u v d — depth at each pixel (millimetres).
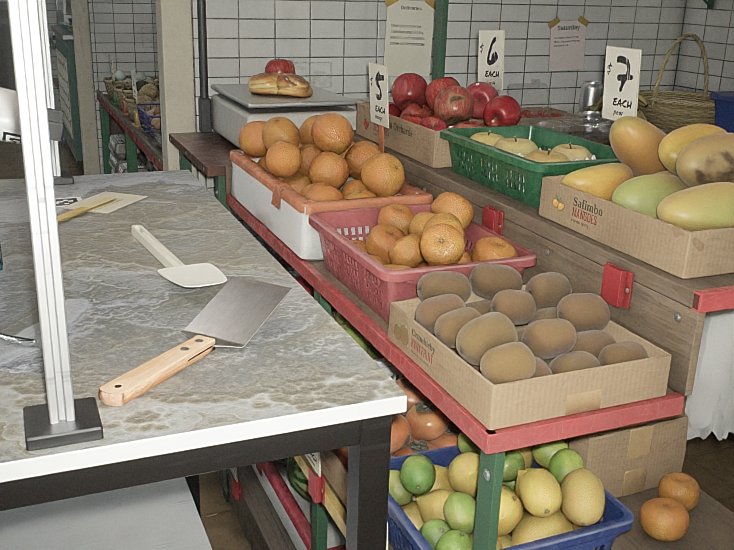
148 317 967
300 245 1464
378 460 828
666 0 2769
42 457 687
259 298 945
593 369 963
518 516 1106
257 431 755
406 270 1157
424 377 1052
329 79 2407
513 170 1370
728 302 1002
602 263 1141
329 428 795
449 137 1522
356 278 1292
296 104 1940
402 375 1627
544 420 957
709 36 2726
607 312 1083
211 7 2221
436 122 1653
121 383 783
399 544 1179
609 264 1117
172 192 1519
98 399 779
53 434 695
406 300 1153
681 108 2489
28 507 1733
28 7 609
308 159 1665
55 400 707
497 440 927
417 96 1811
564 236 1213
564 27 2650
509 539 1146
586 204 1186
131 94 3217
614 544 1235
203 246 1224
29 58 624
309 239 1453
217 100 2149
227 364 857
